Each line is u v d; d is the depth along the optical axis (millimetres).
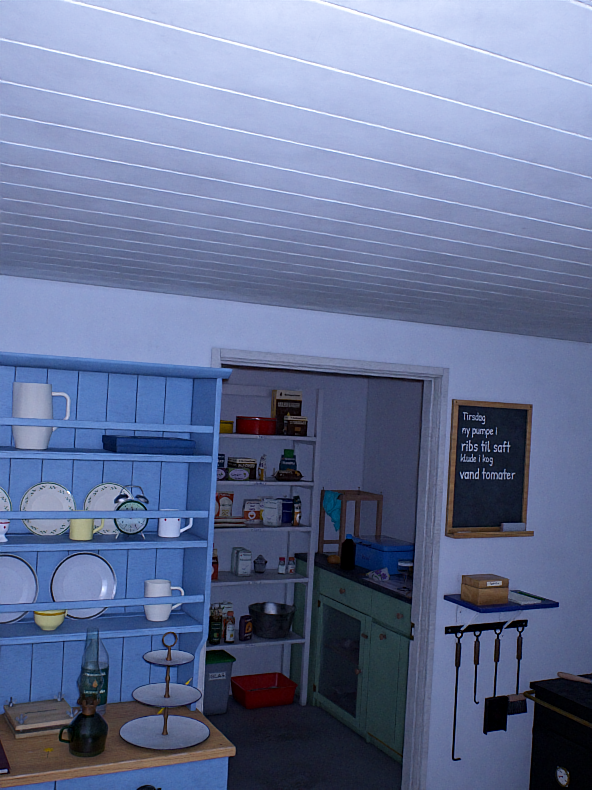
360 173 1234
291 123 1033
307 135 1075
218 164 1227
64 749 2281
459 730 3293
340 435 5680
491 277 2073
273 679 5449
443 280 2160
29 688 2537
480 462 3311
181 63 866
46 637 2360
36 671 2546
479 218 1469
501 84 874
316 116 1003
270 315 2899
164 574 2727
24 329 2530
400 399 5410
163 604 2578
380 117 994
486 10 715
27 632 2376
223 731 4729
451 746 3277
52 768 2158
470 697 3315
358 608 4805
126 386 2662
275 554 5473
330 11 734
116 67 885
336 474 5670
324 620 5167
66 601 2391
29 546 2336
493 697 3312
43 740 2332
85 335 2613
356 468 5741
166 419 2723
